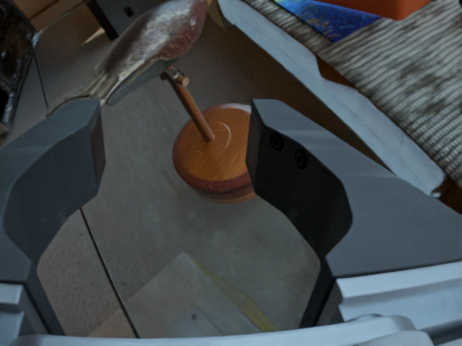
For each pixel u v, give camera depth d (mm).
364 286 58
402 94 249
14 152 84
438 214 74
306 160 96
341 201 83
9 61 1549
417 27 275
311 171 95
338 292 58
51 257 1168
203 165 231
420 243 66
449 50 257
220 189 224
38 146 87
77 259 1139
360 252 64
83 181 105
